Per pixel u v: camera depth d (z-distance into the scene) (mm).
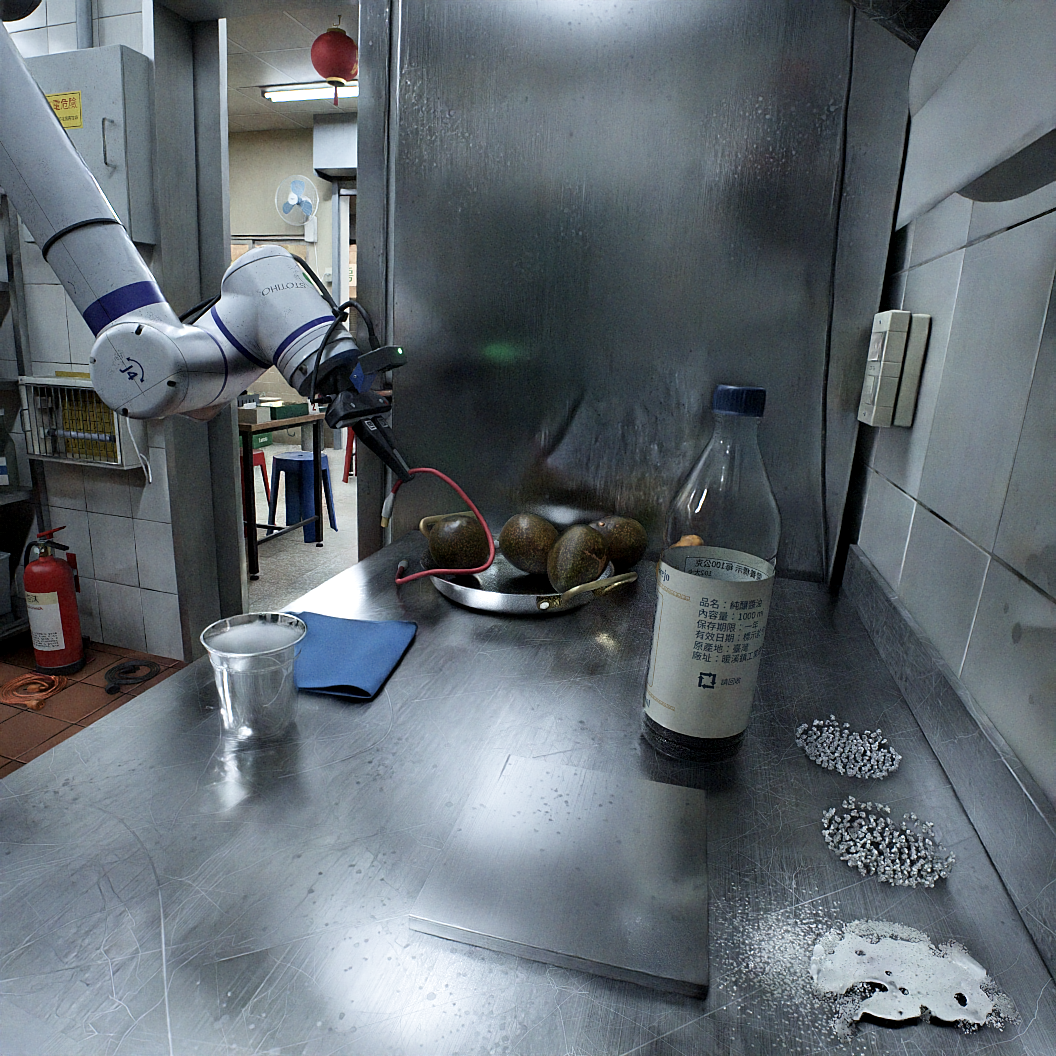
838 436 897
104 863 369
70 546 2363
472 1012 300
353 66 3877
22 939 315
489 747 508
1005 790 405
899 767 506
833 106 801
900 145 793
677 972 316
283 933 335
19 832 385
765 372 901
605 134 877
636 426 963
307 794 442
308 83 4946
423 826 420
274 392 6879
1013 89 223
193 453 2216
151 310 696
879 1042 292
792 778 488
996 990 312
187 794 432
